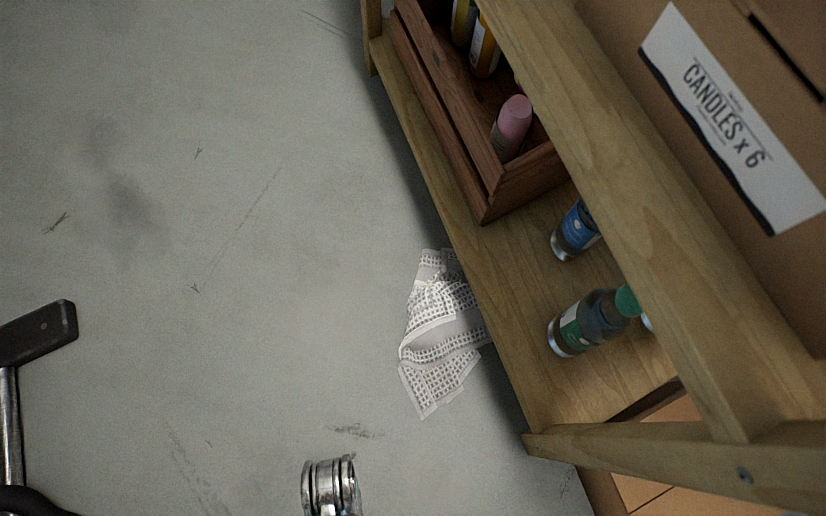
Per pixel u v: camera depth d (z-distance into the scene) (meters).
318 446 0.720
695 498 0.586
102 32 0.985
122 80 0.944
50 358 0.758
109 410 0.733
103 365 0.756
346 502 0.468
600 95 0.337
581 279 0.711
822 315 0.261
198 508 0.689
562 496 0.701
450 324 0.756
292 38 0.985
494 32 0.388
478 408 0.742
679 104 0.301
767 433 0.260
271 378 0.753
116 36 0.981
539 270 0.715
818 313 0.262
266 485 0.700
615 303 0.491
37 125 0.906
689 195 0.311
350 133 0.908
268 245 0.829
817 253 0.251
